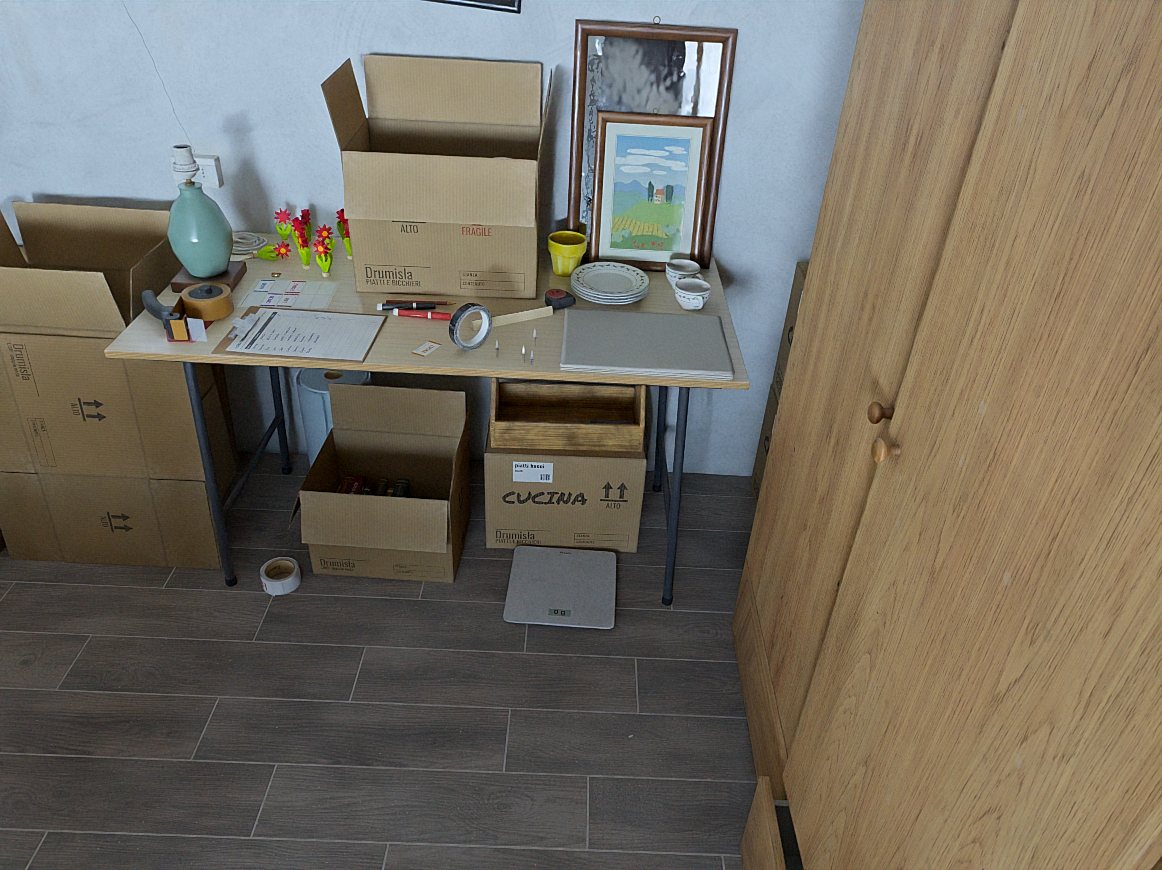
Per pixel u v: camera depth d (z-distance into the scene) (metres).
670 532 2.213
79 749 1.902
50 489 2.259
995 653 0.850
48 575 2.332
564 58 2.136
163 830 1.760
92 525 2.314
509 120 2.171
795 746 1.504
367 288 2.109
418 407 2.418
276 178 2.316
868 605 1.186
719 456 2.840
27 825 1.753
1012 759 0.814
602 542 2.508
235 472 2.732
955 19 1.031
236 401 2.726
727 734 2.027
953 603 0.941
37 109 2.217
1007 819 0.819
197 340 1.876
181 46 2.128
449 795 1.859
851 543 1.314
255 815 1.797
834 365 1.443
